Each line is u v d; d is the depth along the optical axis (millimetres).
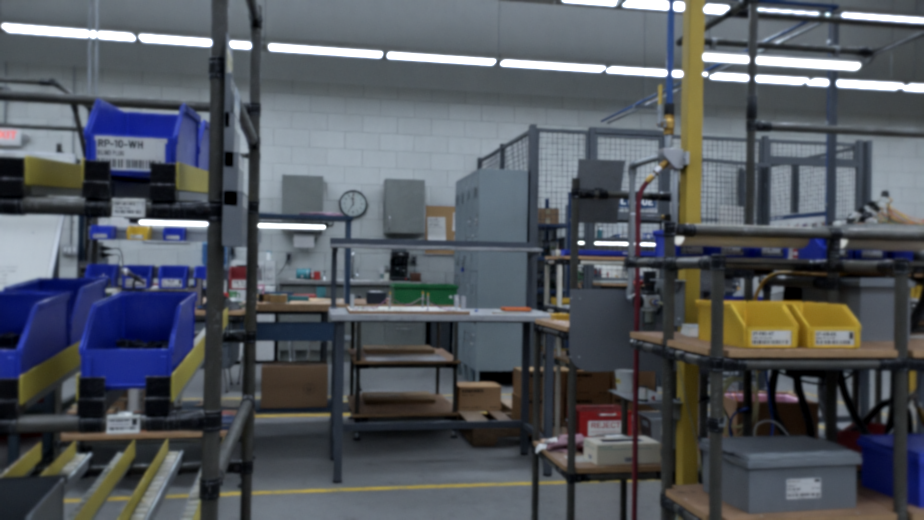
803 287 2299
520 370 5147
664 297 2087
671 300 2079
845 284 2190
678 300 2532
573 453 2794
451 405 5475
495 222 7390
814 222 8779
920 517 1917
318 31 9579
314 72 9566
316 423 5625
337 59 9617
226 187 1293
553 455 2979
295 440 5082
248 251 2150
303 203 9126
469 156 9821
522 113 9948
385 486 4069
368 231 9588
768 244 2179
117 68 9165
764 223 7805
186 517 1684
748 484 1874
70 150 8993
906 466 1915
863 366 1897
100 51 9134
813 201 10665
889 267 1948
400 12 9760
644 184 2500
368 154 9596
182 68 9293
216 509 1328
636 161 2752
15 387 1269
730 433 2677
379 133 9622
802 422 3183
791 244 2189
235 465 2138
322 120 9500
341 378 4121
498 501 3846
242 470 2141
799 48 3202
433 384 7535
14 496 1508
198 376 7814
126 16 9188
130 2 9197
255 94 2154
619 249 10166
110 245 9061
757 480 1878
